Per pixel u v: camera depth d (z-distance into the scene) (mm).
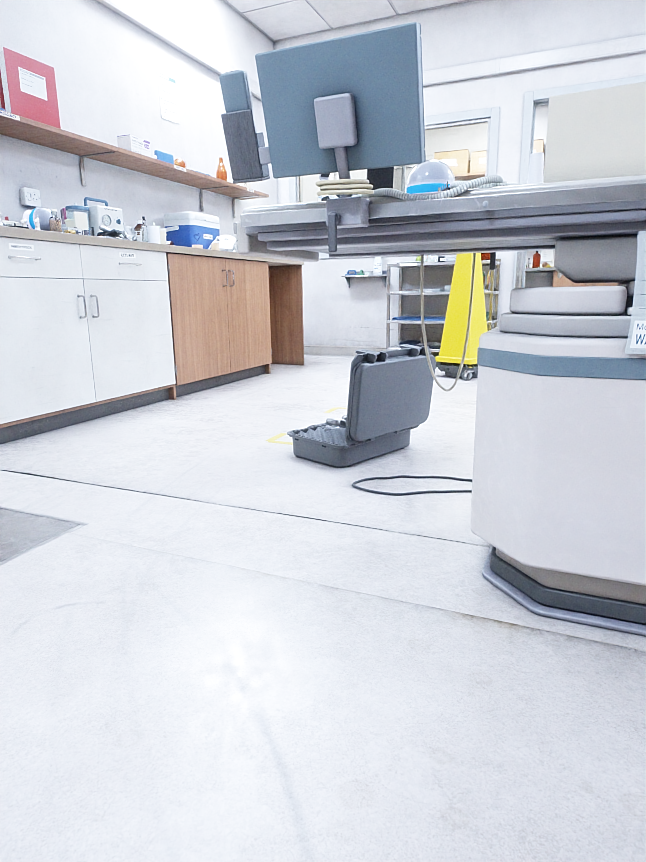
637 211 942
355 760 765
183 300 3413
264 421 2816
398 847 644
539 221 1003
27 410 2481
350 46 932
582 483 1004
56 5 3118
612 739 795
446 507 1659
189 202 4308
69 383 2679
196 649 1009
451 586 1215
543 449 1018
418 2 4572
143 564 1331
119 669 957
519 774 739
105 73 3468
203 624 1085
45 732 821
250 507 1677
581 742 790
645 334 902
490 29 4541
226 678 931
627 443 962
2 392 2364
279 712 854
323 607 1139
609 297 974
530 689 897
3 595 1200
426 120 4863
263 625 1079
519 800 701
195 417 2929
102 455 2250
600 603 1064
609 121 994
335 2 4555
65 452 2300
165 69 3952
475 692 891
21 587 1233
